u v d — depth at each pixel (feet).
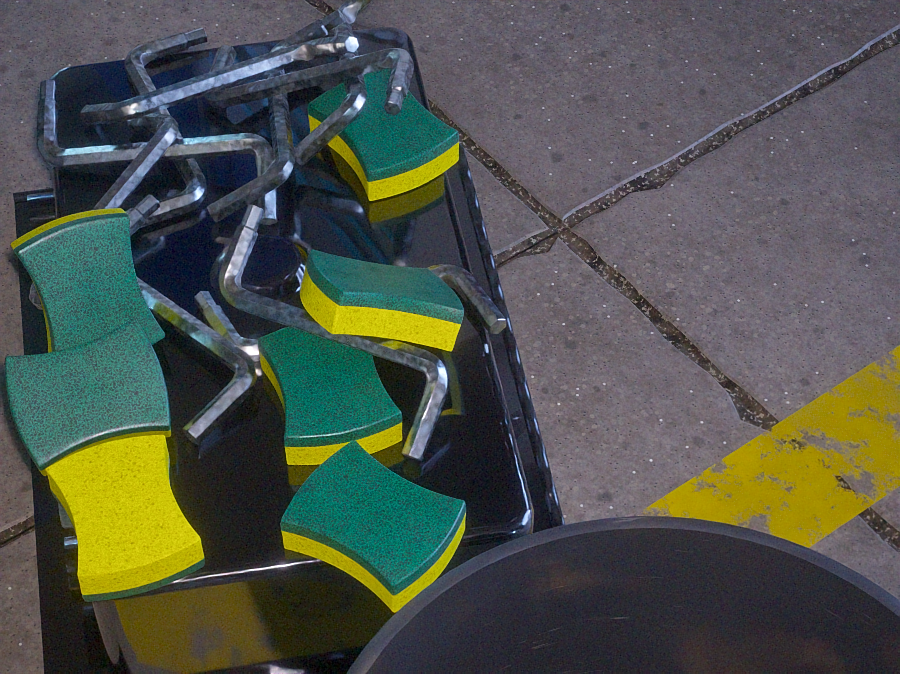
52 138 4.437
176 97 4.433
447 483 3.902
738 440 4.641
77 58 5.493
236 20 5.589
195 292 4.223
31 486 4.570
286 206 4.381
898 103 5.358
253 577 3.784
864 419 4.677
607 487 4.558
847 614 2.995
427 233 4.327
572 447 4.631
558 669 3.250
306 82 4.431
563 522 4.469
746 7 5.610
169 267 4.269
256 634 3.929
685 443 4.636
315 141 4.363
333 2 5.635
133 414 3.894
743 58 5.476
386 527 3.728
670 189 5.159
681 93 5.388
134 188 4.324
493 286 4.916
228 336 4.088
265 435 3.980
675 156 5.240
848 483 4.565
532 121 5.323
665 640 3.216
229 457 3.946
